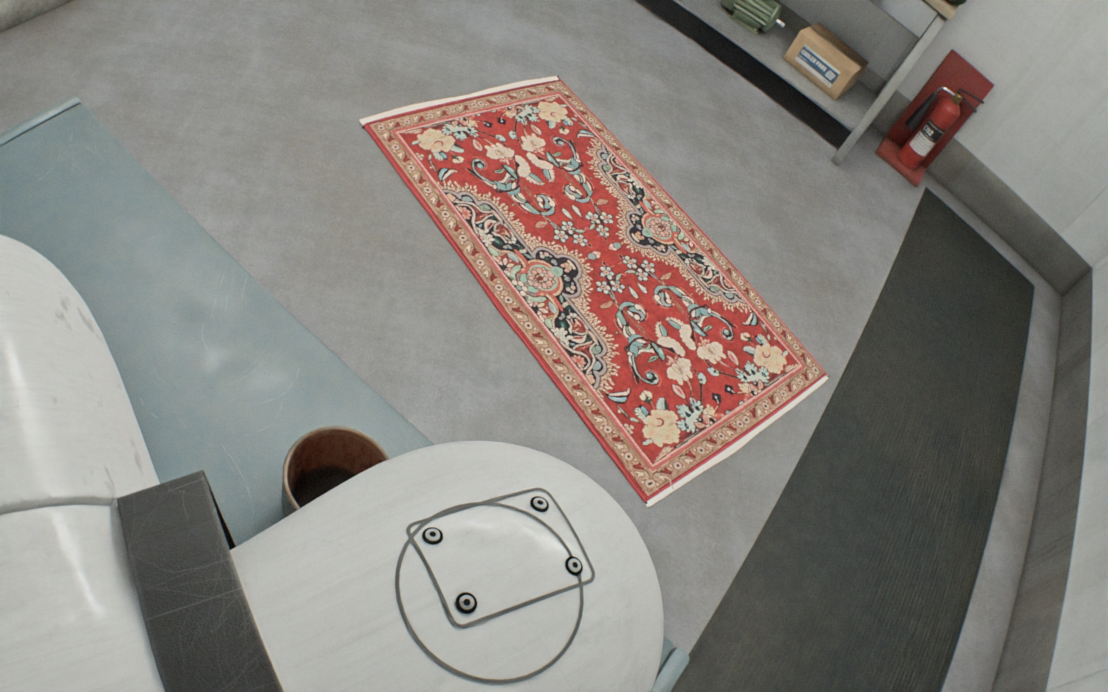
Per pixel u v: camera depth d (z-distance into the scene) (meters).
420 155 2.351
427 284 2.083
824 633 1.835
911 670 1.845
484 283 2.139
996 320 2.972
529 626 0.120
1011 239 3.400
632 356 2.162
